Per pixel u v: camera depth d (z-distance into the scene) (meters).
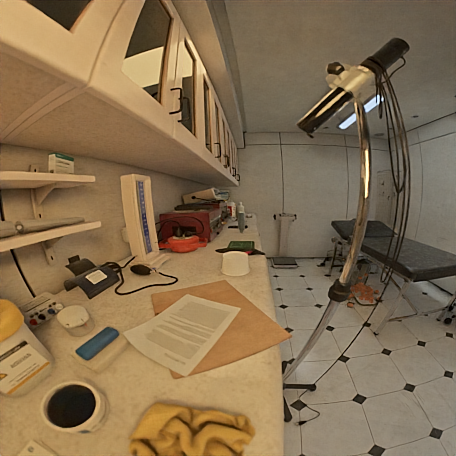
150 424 0.065
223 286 0.451
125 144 0.418
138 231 0.559
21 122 0.162
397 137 1.587
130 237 0.573
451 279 0.906
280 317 1.216
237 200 2.521
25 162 0.273
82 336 0.222
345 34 0.328
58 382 0.106
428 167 1.220
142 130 0.337
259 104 1.375
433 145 1.046
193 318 0.312
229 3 0.238
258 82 0.986
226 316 0.317
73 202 0.445
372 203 2.115
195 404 0.116
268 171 2.327
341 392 0.423
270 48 0.572
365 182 0.273
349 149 1.990
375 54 0.121
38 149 0.298
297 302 1.406
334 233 2.355
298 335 0.972
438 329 0.571
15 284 0.249
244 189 2.460
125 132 0.333
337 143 2.006
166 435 0.059
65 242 0.417
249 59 0.701
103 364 0.159
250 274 0.527
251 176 2.392
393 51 0.096
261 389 0.138
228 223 1.622
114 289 0.424
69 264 0.397
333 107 0.237
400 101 0.812
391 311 0.727
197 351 0.218
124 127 0.304
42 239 0.246
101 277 0.422
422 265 0.666
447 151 0.889
